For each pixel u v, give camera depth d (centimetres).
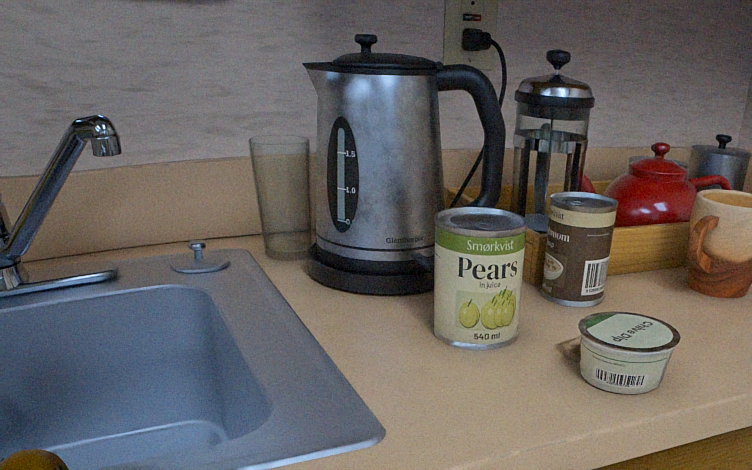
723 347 70.4
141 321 73.9
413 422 53.3
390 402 55.7
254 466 46.3
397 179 70.8
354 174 70.1
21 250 65.4
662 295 82.7
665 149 91.7
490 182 77.4
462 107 98.2
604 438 54.8
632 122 113.4
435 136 72.3
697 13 108.1
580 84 78.9
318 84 68.7
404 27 88.5
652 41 107.1
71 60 72.4
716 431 62.0
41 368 70.6
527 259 82.4
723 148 109.2
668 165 91.7
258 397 57.7
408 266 75.6
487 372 61.7
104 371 74.3
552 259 75.9
